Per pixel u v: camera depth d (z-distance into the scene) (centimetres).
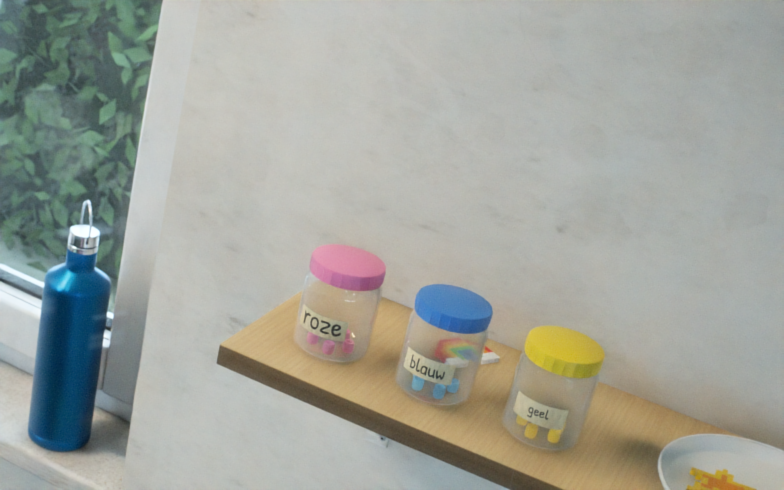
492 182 109.3
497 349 111.3
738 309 103.4
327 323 100.1
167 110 132.0
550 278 109.5
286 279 120.5
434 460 119.1
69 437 139.1
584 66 103.3
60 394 136.5
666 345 106.8
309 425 123.9
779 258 100.8
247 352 100.5
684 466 98.1
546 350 93.8
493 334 113.1
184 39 128.9
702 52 99.1
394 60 110.0
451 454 94.8
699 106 100.3
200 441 130.0
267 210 119.3
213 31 116.6
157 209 135.9
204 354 126.8
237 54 116.2
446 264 113.2
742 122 99.2
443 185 111.3
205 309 125.3
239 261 122.1
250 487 129.0
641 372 108.3
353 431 122.0
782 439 104.7
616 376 109.4
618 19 101.1
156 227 136.6
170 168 133.8
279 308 109.2
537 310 110.8
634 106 102.5
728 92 99.0
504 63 106.0
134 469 134.9
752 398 104.8
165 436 131.8
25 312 147.9
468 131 109.0
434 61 108.5
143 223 137.2
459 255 112.4
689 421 106.3
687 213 103.0
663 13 99.5
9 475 143.3
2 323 149.8
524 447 96.2
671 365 107.0
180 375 128.8
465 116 108.7
